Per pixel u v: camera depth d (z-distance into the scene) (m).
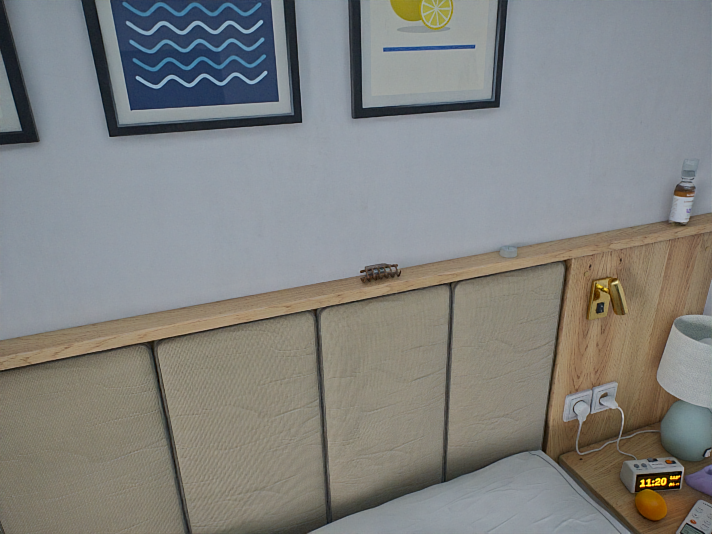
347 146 1.010
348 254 1.092
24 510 0.971
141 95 0.843
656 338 1.483
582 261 1.276
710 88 1.293
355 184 1.043
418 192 1.101
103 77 0.809
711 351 1.305
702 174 1.388
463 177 1.128
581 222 1.294
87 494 1.005
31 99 0.803
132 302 0.965
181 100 0.866
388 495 1.301
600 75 1.164
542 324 1.291
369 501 1.282
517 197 1.198
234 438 1.082
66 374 0.920
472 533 1.051
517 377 1.322
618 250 1.307
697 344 1.322
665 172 1.337
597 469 1.447
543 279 1.250
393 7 0.938
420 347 1.177
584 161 1.231
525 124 1.138
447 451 1.342
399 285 1.081
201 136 0.909
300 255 1.053
